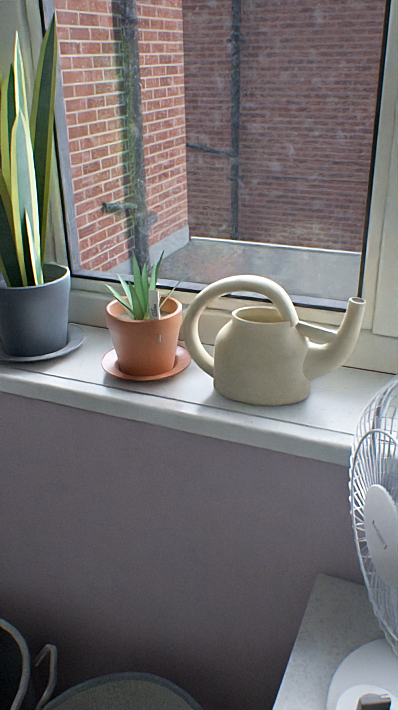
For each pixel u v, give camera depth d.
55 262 1.039
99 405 0.842
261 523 0.856
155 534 0.945
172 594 0.985
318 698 0.668
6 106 0.865
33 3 0.873
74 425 0.917
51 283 0.881
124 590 1.027
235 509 0.864
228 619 0.959
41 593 1.119
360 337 0.874
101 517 0.976
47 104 0.842
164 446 0.867
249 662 0.981
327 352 0.782
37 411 0.935
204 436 0.833
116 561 1.005
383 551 0.504
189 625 1.000
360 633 0.741
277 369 0.778
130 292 0.835
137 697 0.985
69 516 1.004
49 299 0.888
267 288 0.766
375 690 0.635
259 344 0.773
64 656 1.172
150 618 1.030
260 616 0.930
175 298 0.978
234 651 0.984
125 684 0.973
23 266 0.876
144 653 1.075
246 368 0.785
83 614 1.096
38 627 1.166
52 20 0.813
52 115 0.839
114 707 0.994
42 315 0.893
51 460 0.967
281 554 0.865
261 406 0.805
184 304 0.979
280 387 0.788
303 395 0.806
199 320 0.963
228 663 1.001
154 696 0.975
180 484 0.884
